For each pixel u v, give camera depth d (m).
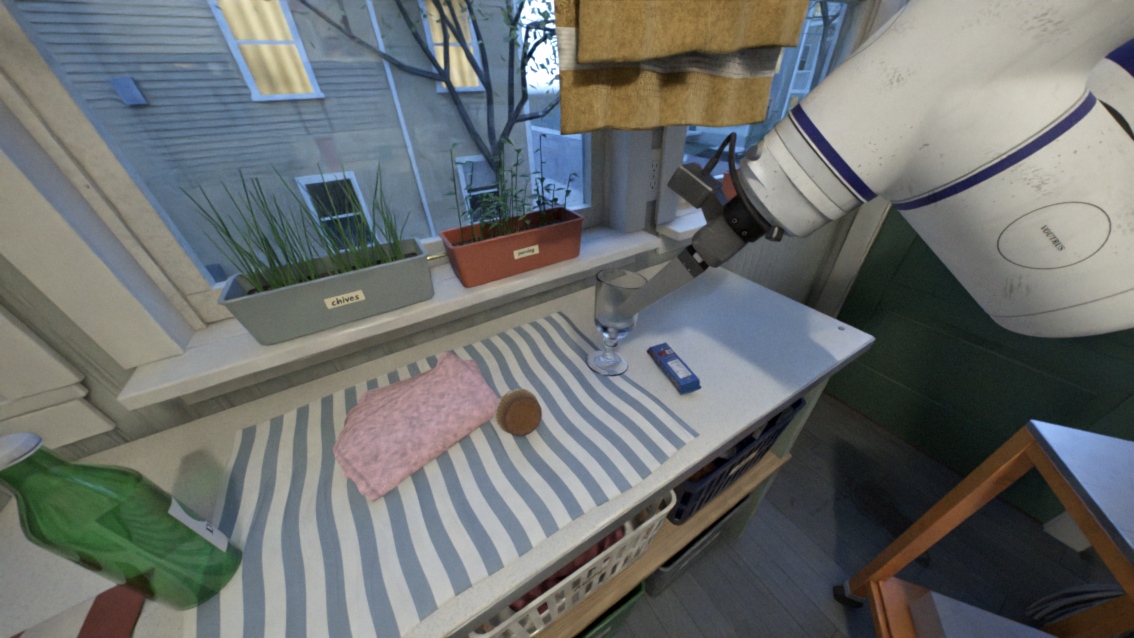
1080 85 0.198
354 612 0.341
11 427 0.438
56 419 0.456
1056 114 0.197
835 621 1.008
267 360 0.490
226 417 0.551
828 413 1.619
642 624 1.015
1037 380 1.108
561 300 0.813
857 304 1.474
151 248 0.480
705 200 0.340
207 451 0.500
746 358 0.630
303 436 0.516
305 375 0.607
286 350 0.497
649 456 0.472
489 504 0.425
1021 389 1.144
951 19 0.199
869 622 1.004
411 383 0.555
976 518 1.226
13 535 0.412
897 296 1.346
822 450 1.463
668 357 0.604
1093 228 0.204
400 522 0.410
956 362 1.263
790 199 0.277
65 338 0.434
